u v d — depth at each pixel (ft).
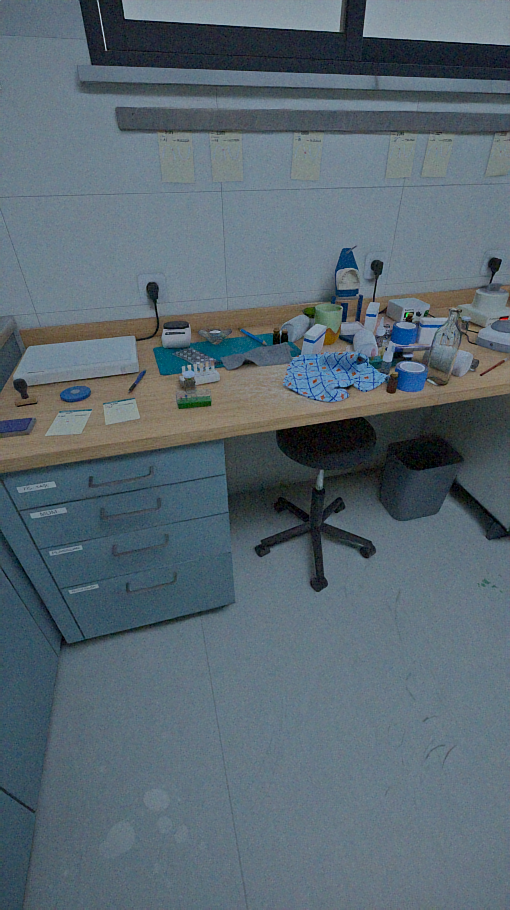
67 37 2.899
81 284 3.849
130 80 3.045
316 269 4.360
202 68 3.290
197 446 2.860
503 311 4.349
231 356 3.665
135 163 3.421
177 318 4.212
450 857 2.834
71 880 2.765
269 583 4.721
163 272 3.977
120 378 3.408
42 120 3.117
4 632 2.779
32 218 3.455
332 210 4.052
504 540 5.217
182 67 3.255
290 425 2.904
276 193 3.832
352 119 3.607
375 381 3.210
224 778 3.217
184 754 3.352
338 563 4.947
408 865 2.804
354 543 5.206
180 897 2.694
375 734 3.453
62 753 3.368
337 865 2.808
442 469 4.990
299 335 4.017
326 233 4.168
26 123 3.103
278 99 3.422
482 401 4.943
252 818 3.017
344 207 4.066
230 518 5.606
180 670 3.914
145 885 2.741
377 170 3.946
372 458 6.356
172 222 3.747
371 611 4.408
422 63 3.745
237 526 5.479
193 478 3.023
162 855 2.860
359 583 4.706
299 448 3.874
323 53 3.445
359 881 2.744
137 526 3.160
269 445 5.641
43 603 3.550
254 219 3.913
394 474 5.264
